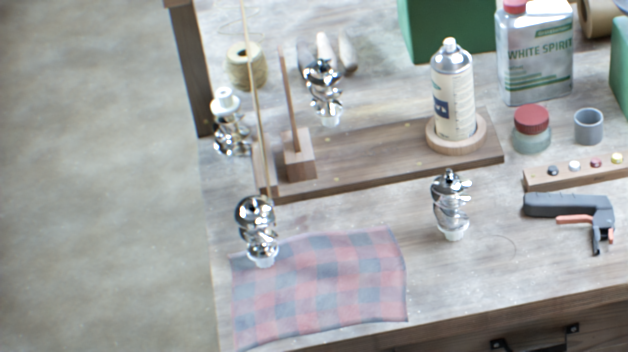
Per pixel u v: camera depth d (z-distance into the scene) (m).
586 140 2.119
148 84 3.698
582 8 2.389
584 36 2.398
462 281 1.917
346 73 2.333
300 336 1.846
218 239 1.990
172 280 3.131
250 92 2.301
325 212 2.029
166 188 3.372
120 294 3.100
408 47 2.346
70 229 3.268
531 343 2.010
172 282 3.127
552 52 2.150
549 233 1.986
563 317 1.989
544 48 2.139
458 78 2.010
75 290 3.112
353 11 2.474
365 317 1.869
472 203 2.036
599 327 2.025
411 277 1.925
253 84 1.802
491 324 1.896
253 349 1.829
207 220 2.021
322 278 1.926
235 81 2.286
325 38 2.378
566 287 1.905
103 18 3.951
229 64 2.268
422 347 1.955
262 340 1.840
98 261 3.183
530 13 2.110
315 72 2.104
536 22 2.102
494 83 2.253
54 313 3.058
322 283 1.918
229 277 1.931
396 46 2.388
